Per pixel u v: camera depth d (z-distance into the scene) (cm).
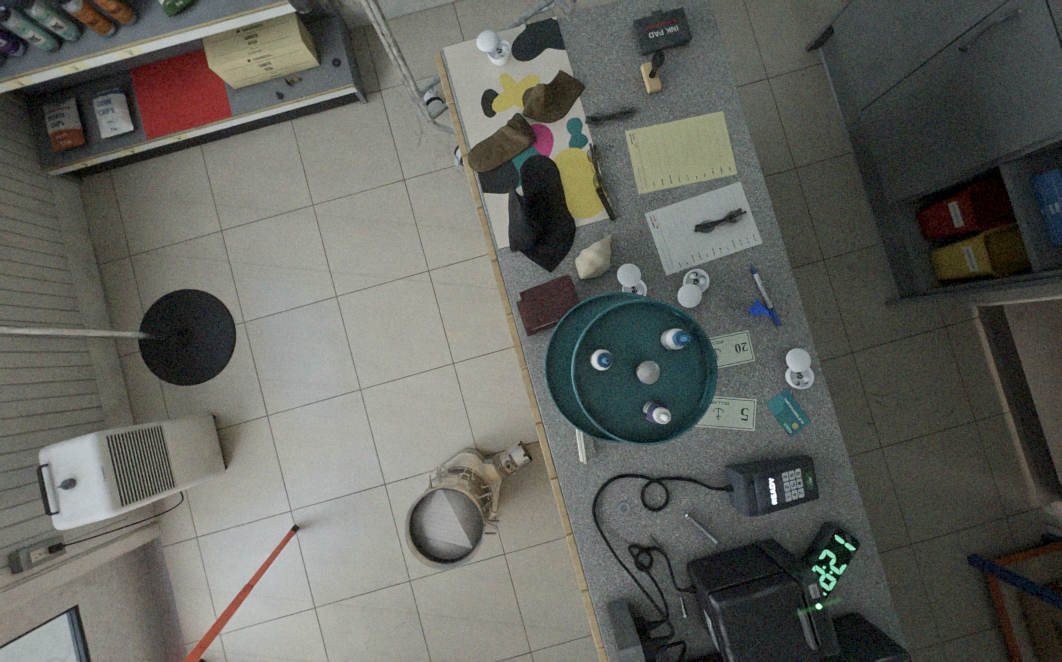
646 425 48.6
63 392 149.8
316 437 170.5
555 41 78.4
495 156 77.3
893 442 168.8
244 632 167.6
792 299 76.3
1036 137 110.0
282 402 171.2
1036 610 150.7
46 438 141.3
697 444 75.4
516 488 169.1
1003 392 169.3
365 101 173.5
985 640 165.5
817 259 171.9
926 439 168.7
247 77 158.3
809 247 172.2
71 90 162.5
